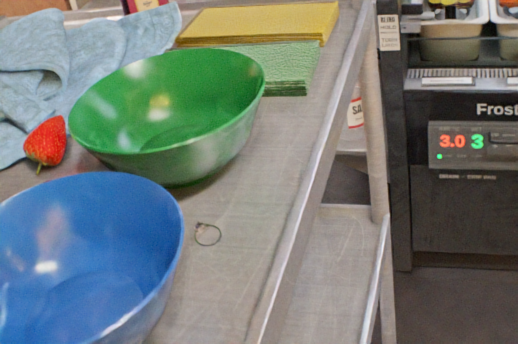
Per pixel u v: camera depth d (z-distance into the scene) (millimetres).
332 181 1889
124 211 431
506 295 1434
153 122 573
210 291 418
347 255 893
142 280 417
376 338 1406
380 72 1625
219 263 438
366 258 882
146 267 420
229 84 557
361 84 808
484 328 1372
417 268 1554
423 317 1429
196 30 728
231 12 756
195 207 493
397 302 1479
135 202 425
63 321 400
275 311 388
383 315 1050
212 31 718
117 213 434
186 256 449
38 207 433
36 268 431
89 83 647
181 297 418
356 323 793
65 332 392
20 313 408
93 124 531
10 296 413
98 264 436
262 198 488
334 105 550
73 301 414
